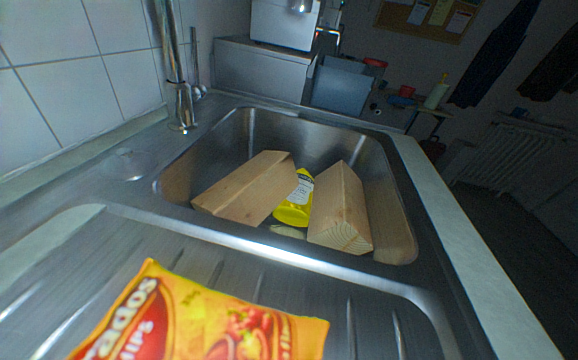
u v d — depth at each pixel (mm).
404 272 228
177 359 101
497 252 1520
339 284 212
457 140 1964
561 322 1179
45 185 237
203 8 519
